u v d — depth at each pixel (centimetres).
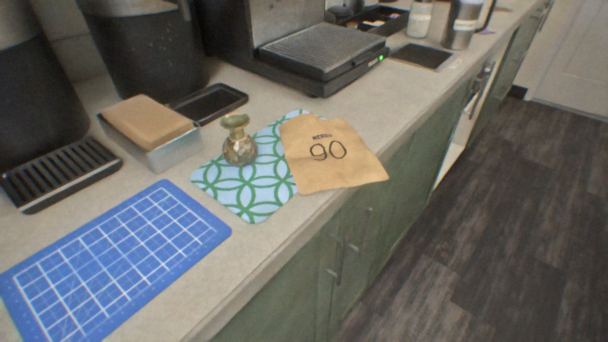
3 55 46.1
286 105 71.0
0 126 49.2
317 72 68.1
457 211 166.0
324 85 67.6
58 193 47.8
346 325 122.2
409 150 82.1
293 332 72.3
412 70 85.0
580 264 142.4
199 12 81.0
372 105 71.0
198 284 38.6
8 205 48.2
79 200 49.0
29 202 45.5
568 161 197.0
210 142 60.4
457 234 154.8
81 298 36.9
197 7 80.4
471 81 107.4
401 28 108.7
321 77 68.1
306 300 69.7
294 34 83.3
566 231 156.3
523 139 214.4
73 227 45.1
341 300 97.9
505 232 155.8
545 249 148.4
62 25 73.9
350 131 62.0
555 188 179.0
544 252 147.2
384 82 79.6
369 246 96.3
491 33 106.9
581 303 128.9
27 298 36.9
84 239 43.2
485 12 126.1
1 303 36.8
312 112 68.7
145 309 36.3
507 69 175.8
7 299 36.8
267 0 73.0
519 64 228.6
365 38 81.1
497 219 162.0
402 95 74.5
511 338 118.8
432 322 123.1
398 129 63.8
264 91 75.9
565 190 177.8
